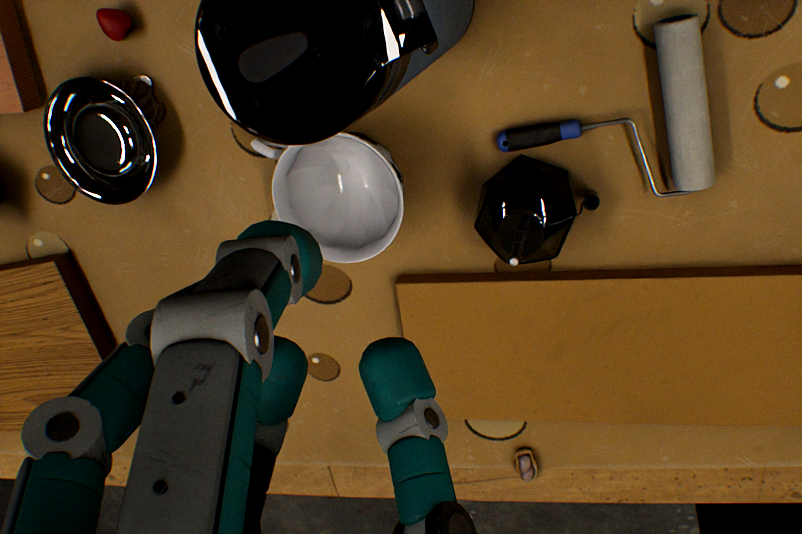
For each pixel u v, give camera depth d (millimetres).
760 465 579
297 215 516
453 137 519
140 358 165
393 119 524
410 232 563
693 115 444
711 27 443
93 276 668
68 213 641
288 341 206
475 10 475
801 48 435
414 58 312
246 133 559
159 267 642
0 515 2483
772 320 502
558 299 538
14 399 750
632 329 534
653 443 595
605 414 574
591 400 571
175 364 112
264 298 129
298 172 517
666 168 491
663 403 556
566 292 534
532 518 1835
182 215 610
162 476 99
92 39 556
